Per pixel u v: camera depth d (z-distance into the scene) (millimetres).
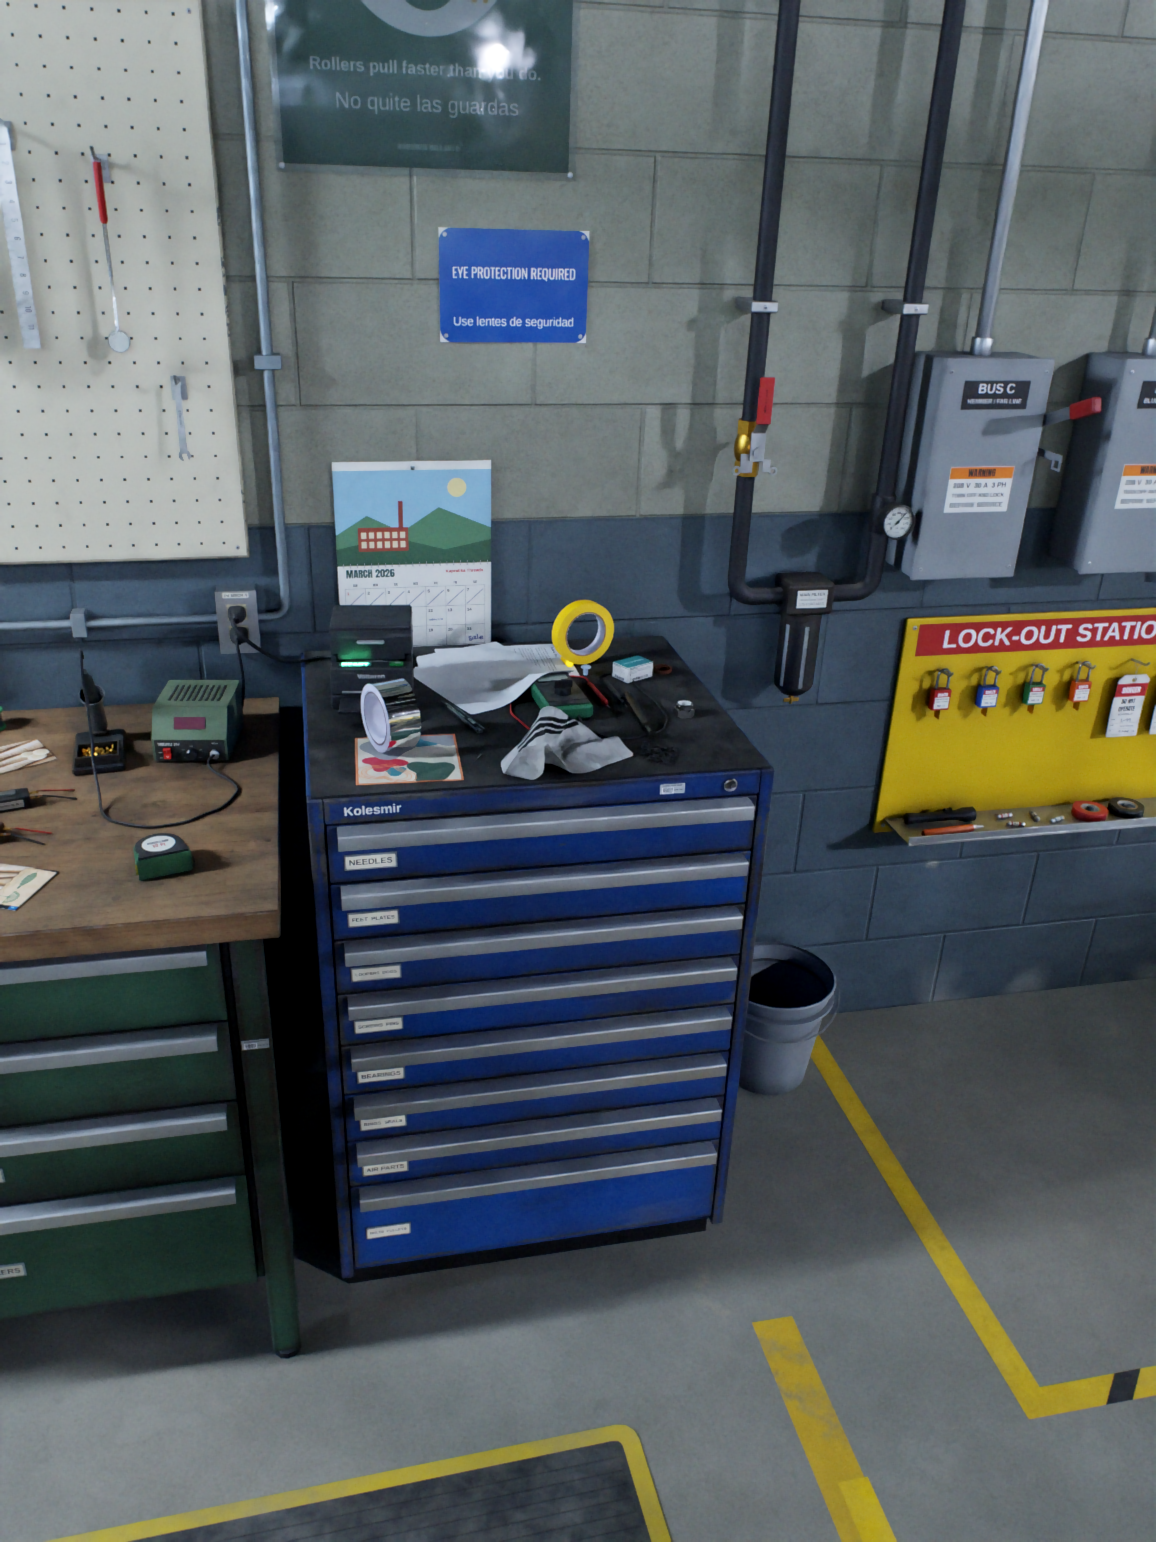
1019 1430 1936
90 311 1904
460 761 1796
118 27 1754
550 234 2018
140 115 1806
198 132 1831
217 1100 1758
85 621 2107
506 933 1820
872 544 2306
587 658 2173
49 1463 1838
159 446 2012
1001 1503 1826
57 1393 1944
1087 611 2552
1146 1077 2729
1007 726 2636
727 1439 1907
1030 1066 2752
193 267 1908
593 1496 1808
